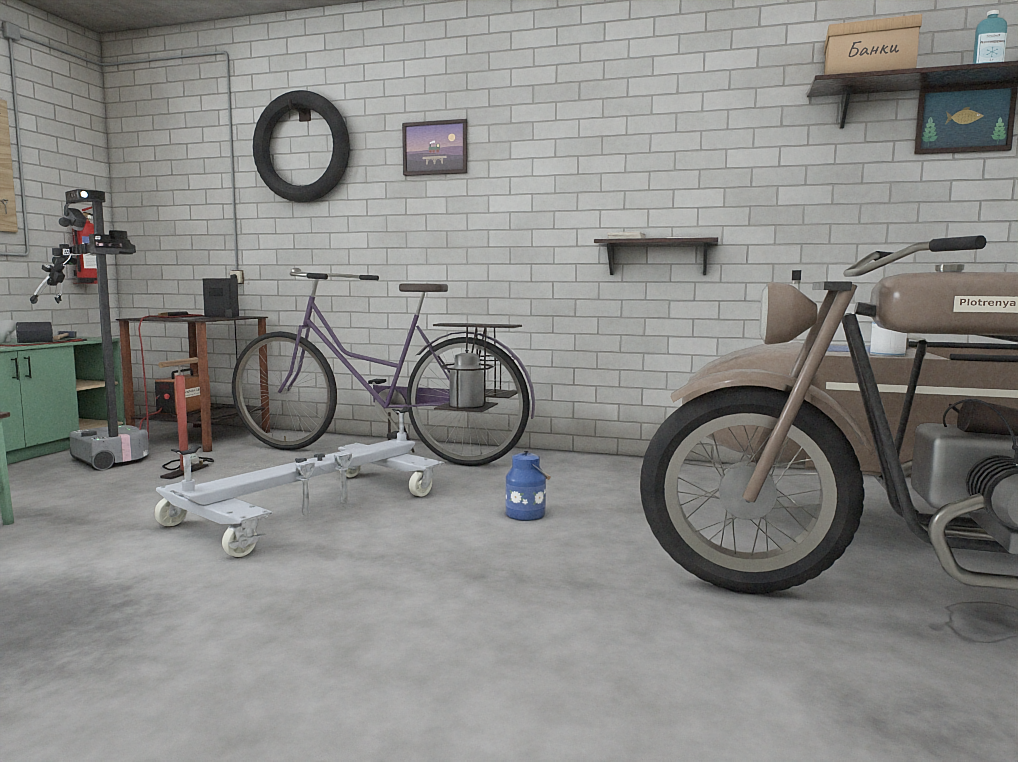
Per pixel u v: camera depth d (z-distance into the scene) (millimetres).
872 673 1718
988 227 3275
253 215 4412
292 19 4167
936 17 3231
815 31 3380
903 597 2142
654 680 1681
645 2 3586
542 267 3915
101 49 4587
